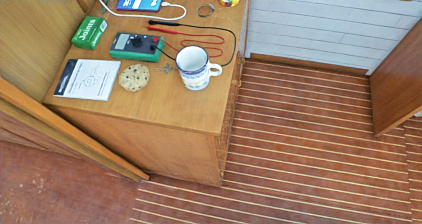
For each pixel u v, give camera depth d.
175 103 0.605
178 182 1.418
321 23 1.317
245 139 1.495
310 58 1.598
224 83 0.618
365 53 1.439
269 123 1.525
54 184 1.461
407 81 1.181
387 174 1.344
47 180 1.474
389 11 1.147
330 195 1.325
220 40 0.675
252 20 1.412
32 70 0.592
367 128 1.464
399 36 1.265
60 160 1.523
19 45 0.544
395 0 1.088
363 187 1.327
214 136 0.631
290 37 1.468
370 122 1.478
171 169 1.162
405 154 1.381
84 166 1.496
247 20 1.326
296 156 1.429
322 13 1.256
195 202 1.366
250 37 1.544
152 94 0.620
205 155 0.775
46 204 1.413
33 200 1.428
